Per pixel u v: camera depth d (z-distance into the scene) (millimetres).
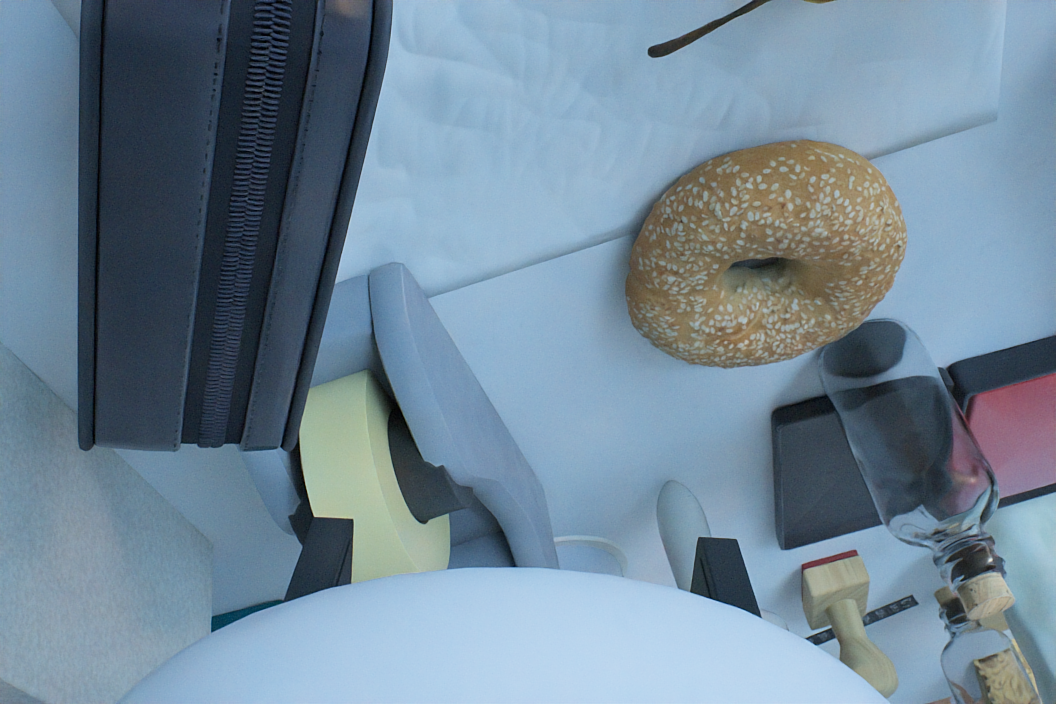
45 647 262
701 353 324
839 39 280
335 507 276
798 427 413
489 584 79
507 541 378
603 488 420
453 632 72
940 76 298
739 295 321
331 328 290
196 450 346
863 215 292
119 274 176
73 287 284
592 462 405
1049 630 462
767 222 285
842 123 302
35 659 256
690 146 296
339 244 181
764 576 513
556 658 70
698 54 273
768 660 77
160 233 171
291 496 291
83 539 303
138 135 157
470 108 269
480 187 290
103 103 152
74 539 298
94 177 161
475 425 320
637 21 261
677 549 399
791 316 324
